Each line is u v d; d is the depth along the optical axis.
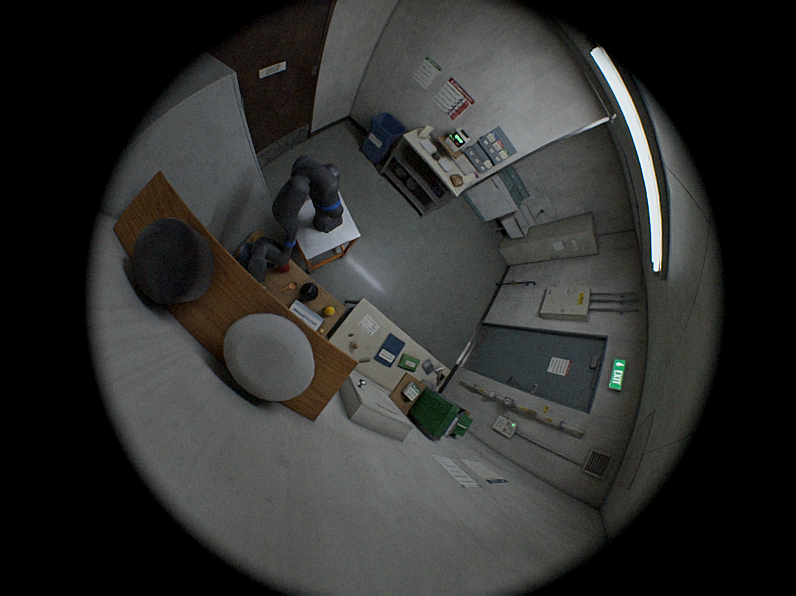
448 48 0.766
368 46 0.883
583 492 0.649
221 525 0.052
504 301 2.983
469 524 0.250
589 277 1.914
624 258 1.547
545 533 0.233
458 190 1.853
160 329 0.175
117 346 0.074
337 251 2.010
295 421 0.328
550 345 1.935
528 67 0.629
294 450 0.244
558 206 2.293
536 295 2.520
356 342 1.388
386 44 0.879
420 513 0.247
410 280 2.455
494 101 1.035
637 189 0.796
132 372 0.082
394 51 0.936
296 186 0.521
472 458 0.866
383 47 0.917
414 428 0.885
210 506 0.061
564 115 0.784
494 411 1.854
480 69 0.836
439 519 0.245
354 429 0.484
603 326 1.439
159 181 0.177
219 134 0.297
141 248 0.143
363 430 0.516
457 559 0.136
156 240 0.163
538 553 0.146
